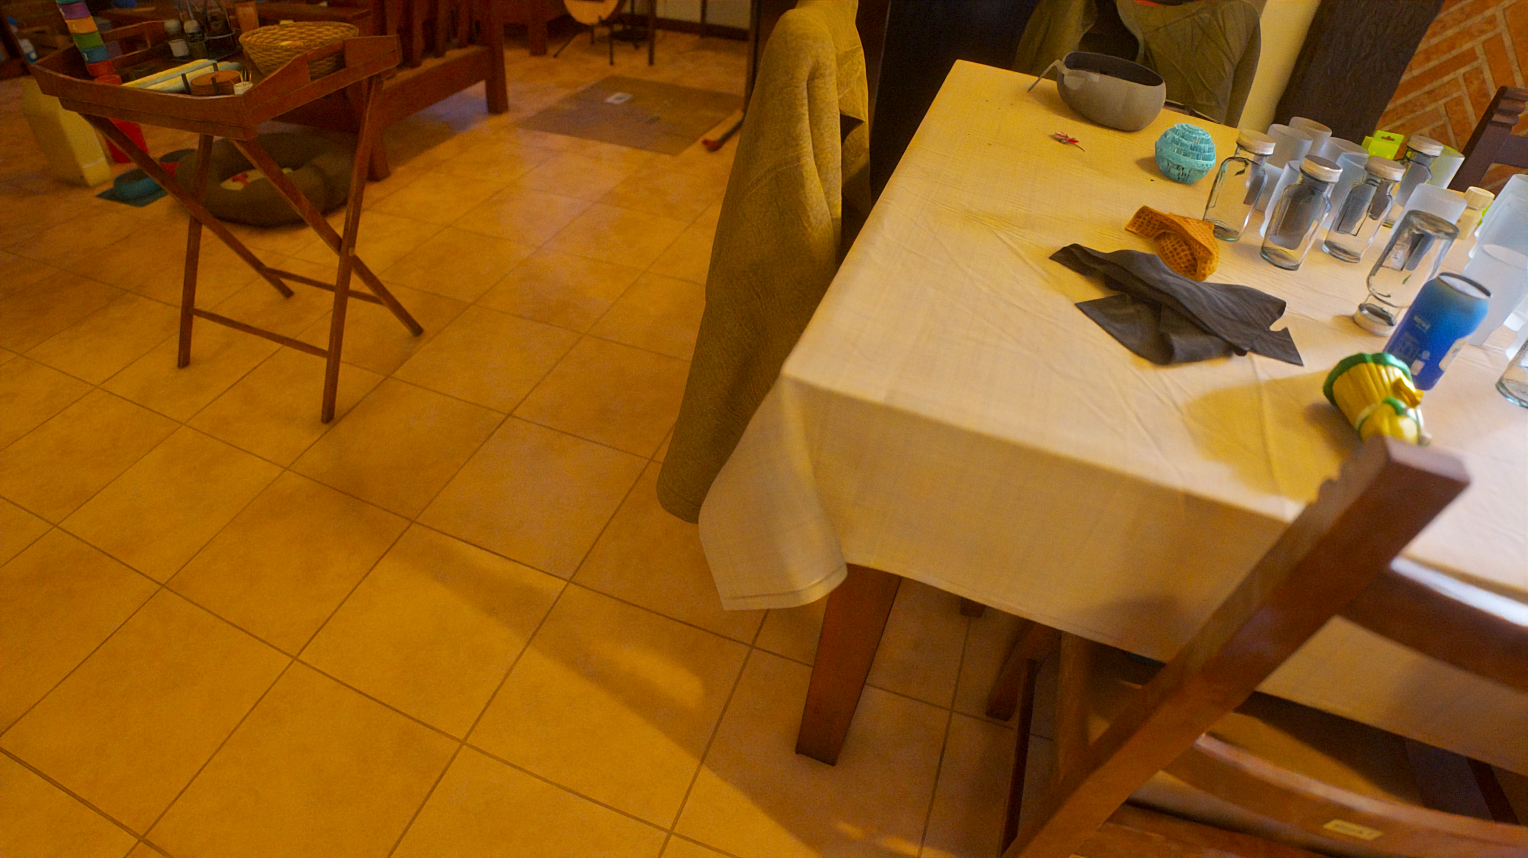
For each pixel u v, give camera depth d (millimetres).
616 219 2521
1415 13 1785
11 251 2205
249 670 1206
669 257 2349
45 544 1349
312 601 1328
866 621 933
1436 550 549
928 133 1153
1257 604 444
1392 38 1838
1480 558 544
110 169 2728
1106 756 629
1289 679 668
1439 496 342
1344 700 659
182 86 1323
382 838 1029
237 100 1185
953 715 1262
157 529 1410
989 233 909
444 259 2268
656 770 1158
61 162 2557
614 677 1277
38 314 1943
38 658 1167
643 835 1077
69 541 1361
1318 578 408
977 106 1303
